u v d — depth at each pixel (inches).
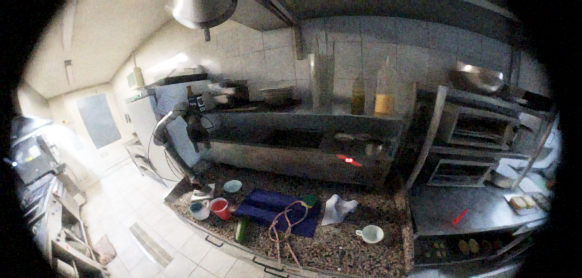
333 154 25.87
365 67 28.06
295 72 34.18
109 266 22.78
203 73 42.94
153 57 46.88
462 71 13.83
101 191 66.20
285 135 40.68
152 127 30.73
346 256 17.39
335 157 25.98
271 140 40.56
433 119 18.33
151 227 48.40
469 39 13.80
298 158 28.90
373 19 21.48
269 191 33.58
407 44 21.67
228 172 41.99
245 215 24.98
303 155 28.13
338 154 25.60
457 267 19.74
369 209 25.60
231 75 40.18
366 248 17.99
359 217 24.25
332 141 30.83
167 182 47.94
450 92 15.02
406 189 25.88
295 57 32.15
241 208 28.80
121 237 38.38
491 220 11.13
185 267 34.01
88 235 31.06
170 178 43.44
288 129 39.69
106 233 37.12
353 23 23.55
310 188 33.75
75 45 16.32
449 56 18.55
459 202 18.34
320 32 27.07
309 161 28.37
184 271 32.39
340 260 16.74
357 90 25.74
